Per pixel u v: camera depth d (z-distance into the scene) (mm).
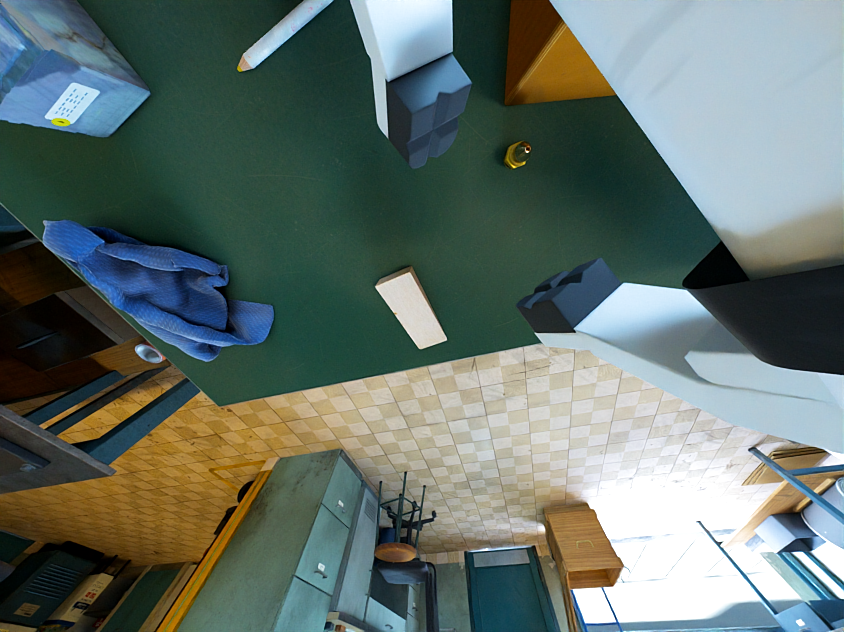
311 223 237
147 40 173
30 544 2759
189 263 235
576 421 1618
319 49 175
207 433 1707
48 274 764
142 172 215
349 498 1741
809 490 1499
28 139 203
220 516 2423
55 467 476
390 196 224
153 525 2547
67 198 227
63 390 1160
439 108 51
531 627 2290
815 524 1668
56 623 2538
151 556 3050
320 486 1560
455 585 2657
